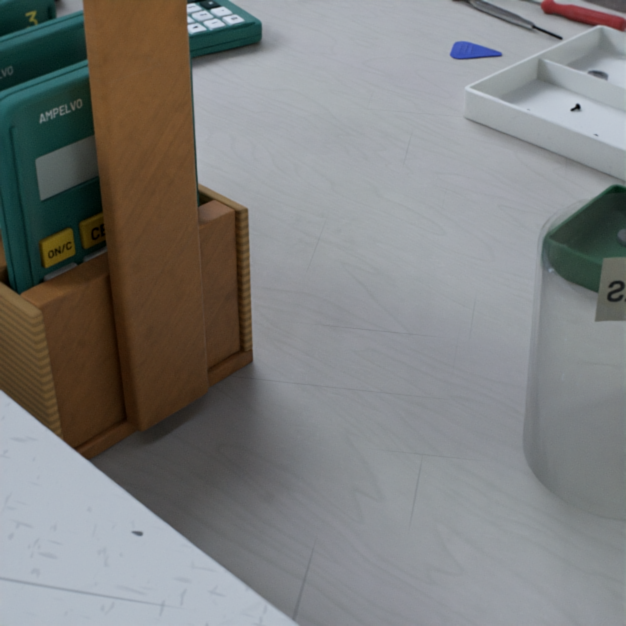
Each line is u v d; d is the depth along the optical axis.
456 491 0.344
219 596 0.157
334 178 0.508
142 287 0.330
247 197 0.494
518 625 0.301
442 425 0.370
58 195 0.322
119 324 0.335
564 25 0.671
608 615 0.303
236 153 0.528
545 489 0.345
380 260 0.452
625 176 0.506
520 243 0.463
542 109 0.566
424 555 0.323
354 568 0.319
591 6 0.701
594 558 0.321
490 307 0.426
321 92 0.585
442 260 0.452
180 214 0.329
